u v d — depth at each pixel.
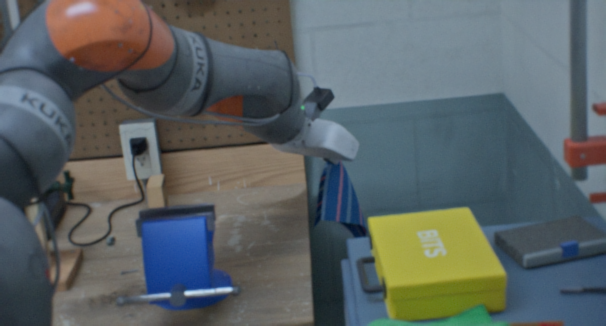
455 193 2.190
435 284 1.189
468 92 2.118
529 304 1.221
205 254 1.534
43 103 1.254
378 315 1.228
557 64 1.636
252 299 1.644
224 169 2.140
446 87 2.114
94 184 2.145
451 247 1.276
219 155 2.130
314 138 1.819
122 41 1.371
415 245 1.292
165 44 1.461
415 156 2.161
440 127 2.141
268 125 1.746
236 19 2.034
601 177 1.439
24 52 1.379
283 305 1.614
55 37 1.360
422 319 1.204
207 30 2.040
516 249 1.325
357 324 1.258
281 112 1.723
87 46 1.355
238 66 1.617
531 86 1.843
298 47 2.080
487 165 2.171
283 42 2.052
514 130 2.037
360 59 2.091
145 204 2.112
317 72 2.098
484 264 1.220
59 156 1.258
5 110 1.224
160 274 1.536
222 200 2.094
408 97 2.119
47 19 1.368
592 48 1.426
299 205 2.027
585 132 1.240
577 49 1.205
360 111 2.126
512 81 2.013
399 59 2.092
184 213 1.593
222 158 2.132
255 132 1.767
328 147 1.796
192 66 1.543
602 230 1.408
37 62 1.377
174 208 1.590
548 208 1.793
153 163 2.065
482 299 1.199
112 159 2.128
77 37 1.351
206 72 1.570
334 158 1.861
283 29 2.043
